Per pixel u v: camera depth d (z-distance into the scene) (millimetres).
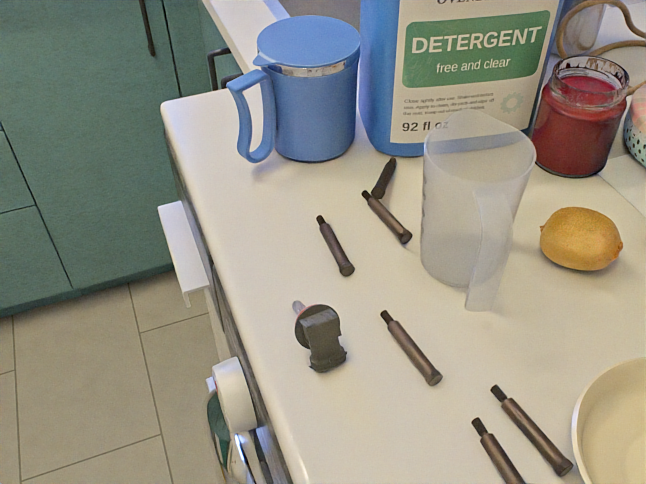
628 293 469
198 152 595
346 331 448
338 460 381
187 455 1430
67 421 1493
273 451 438
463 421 398
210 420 697
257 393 448
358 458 382
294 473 380
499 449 374
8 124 1296
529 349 435
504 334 444
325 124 551
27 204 1432
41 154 1365
